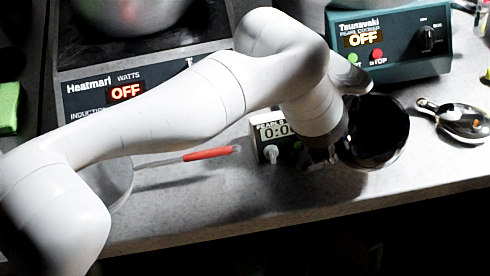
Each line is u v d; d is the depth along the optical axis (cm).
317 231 185.8
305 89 75.6
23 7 149.1
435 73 123.4
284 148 116.3
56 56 125.7
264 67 70.9
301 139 94.5
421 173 113.8
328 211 113.2
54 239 54.9
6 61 139.8
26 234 55.1
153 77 121.8
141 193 117.1
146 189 117.5
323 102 84.6
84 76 122.2
